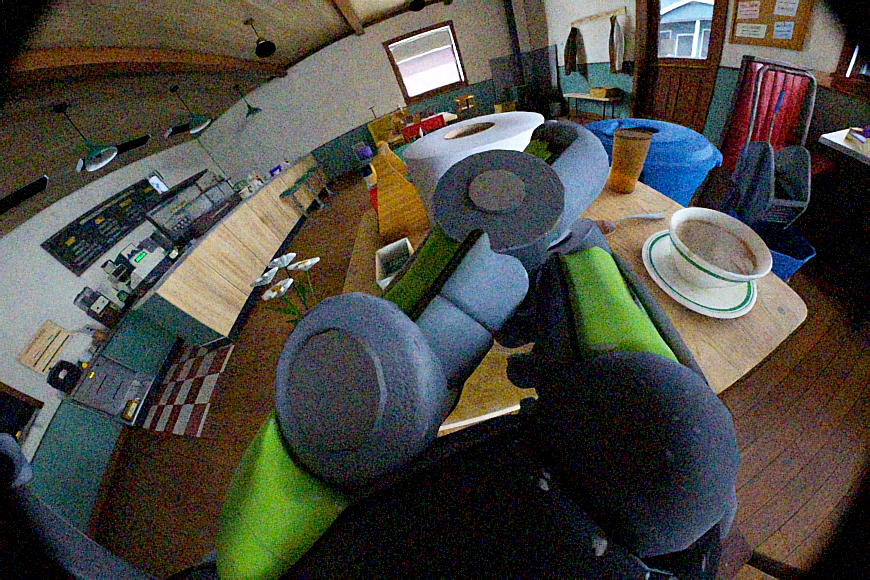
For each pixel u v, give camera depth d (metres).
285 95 3.282
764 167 0.375
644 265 0.258
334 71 3.199
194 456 0.940
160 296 1.144
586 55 2.241
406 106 3.933
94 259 1.364
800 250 0.344
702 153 0.410
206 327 1.500
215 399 1.278
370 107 3.836
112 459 0.918
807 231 0.545
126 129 1.261
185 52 1.050
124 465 0.933
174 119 1.981
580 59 2.388
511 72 3.598
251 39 1.587
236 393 1.263
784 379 0.351
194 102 2.012
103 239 1.502
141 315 1.677
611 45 1.690
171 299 1.217
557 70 2.985
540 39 2.878
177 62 0.996
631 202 0.350
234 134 3.494
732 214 0.563
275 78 3.000
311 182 4.007
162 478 0.823
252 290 2.101
